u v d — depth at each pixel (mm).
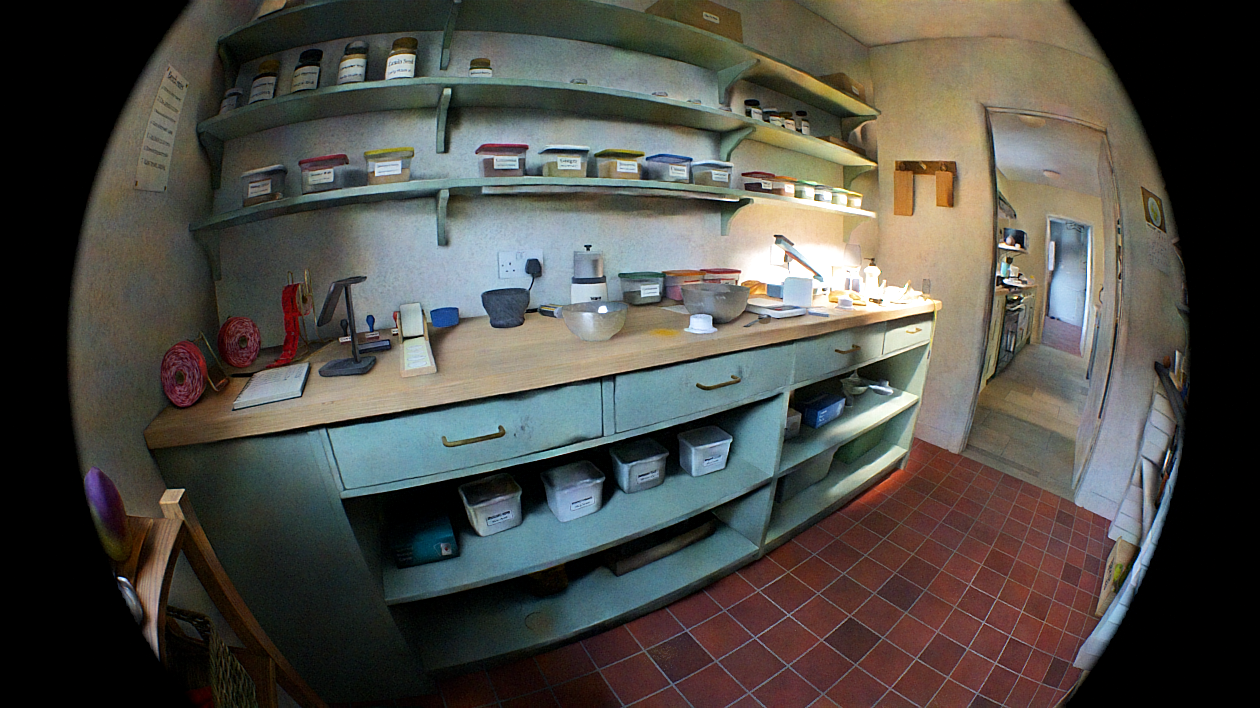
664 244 1564
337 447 625
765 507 1292
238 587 523
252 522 547
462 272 1233
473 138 1143
